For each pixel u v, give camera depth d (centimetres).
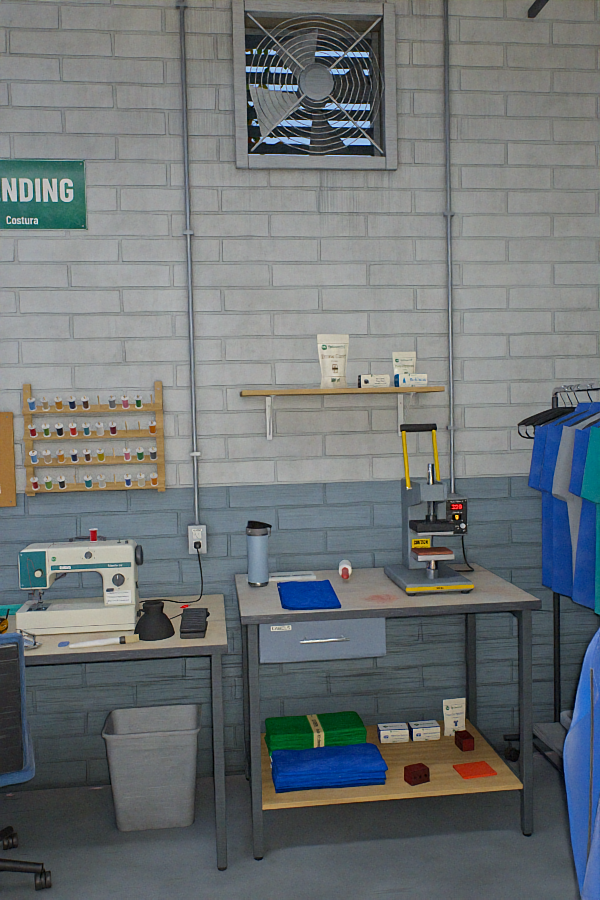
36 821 291.0
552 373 332.3
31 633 252.0
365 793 268.4
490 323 328.0
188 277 310.7
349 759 279.1
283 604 260.8
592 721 149.2
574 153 328.7
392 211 321.0
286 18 318.6
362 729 301.6
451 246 324.5
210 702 321.8
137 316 311.1
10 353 306.2
